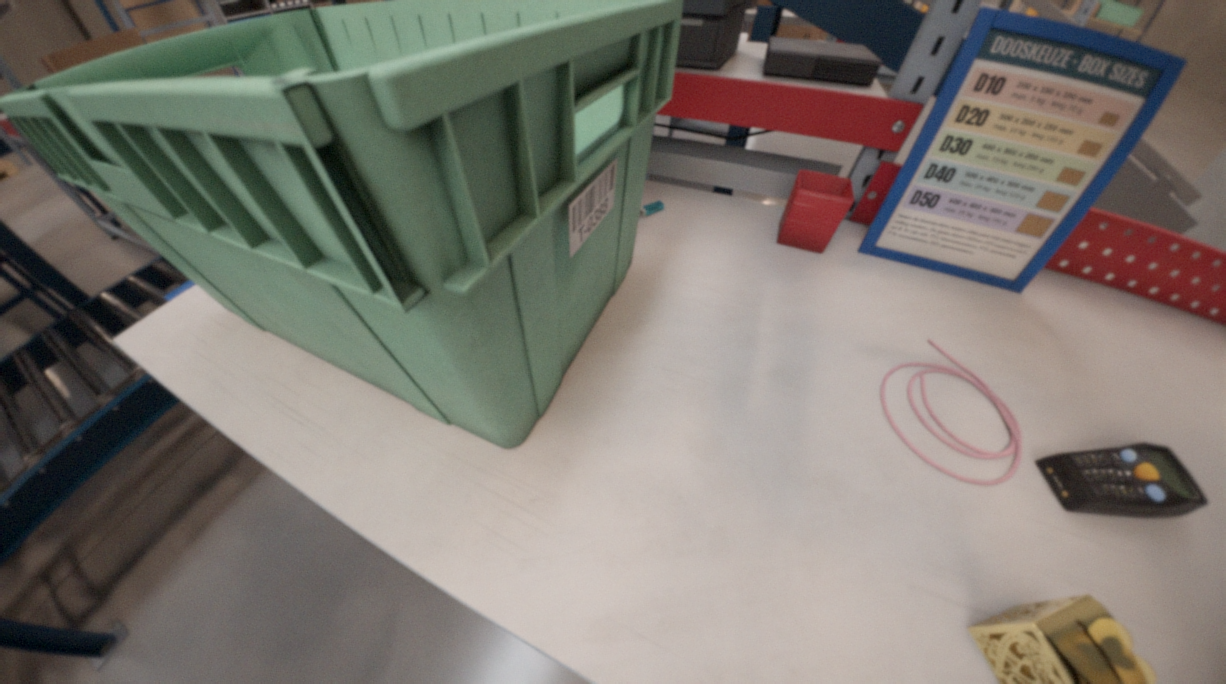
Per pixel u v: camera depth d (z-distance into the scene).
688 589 0.269
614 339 0.445
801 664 0.235
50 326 1.002
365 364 0.331
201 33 0.386
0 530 0.630
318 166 0.106
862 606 0.256
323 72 0.529
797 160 0.684
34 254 0.934
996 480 0.310
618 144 0.275
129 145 0.184
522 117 0.158
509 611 0.262
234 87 0.097
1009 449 0.325
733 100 0.567
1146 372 0.389
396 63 0.100
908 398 0.377
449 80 0.115
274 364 0.428
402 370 0.277
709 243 0.583
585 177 0.238
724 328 0.454
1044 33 0.343
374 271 0.154
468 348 0.207
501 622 0.257
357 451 0.350
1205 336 0.428
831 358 0.418
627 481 0.327
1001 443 0.338
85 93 0.143
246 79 0.102
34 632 0.685
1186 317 0.456
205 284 0.399
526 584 0.274
